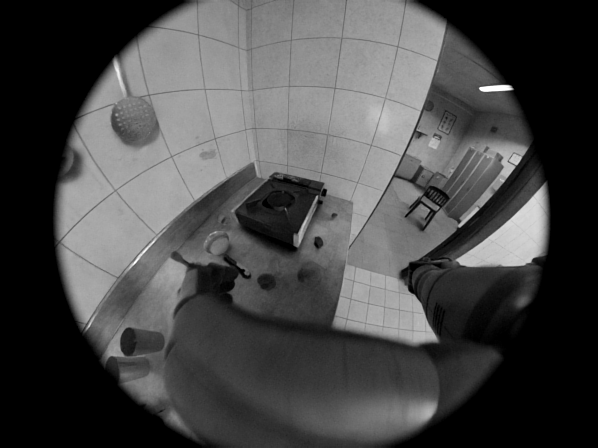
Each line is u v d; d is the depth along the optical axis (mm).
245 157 623
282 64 312
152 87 123
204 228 451
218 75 265
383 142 418
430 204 1649
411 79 214
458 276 90
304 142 547
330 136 487
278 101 436
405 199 2426
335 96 362
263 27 195
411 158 2803
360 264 1320
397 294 1056
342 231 494
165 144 239
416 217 2008
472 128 1448
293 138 549
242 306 282
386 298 1037
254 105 472
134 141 153
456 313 61
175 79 161
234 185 601
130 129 121
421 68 171
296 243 393
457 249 617
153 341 130
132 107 99
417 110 277
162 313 210
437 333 78
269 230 400
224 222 460
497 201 316
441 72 877
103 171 103
